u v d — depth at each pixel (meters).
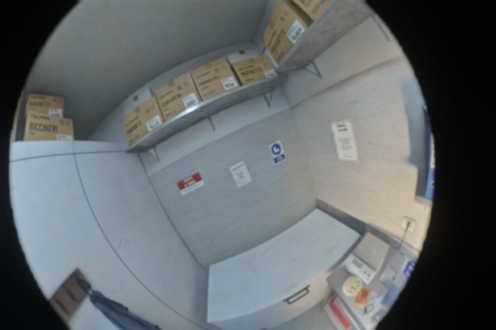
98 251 0.333
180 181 1.160
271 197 1.229
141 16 0.308
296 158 1.192
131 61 0.632
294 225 1.163
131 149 0.807
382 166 0.325
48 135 0.193
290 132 1.156
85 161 0.441
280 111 1.125
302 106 0.937
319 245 0.757
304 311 0.638
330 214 1.013
